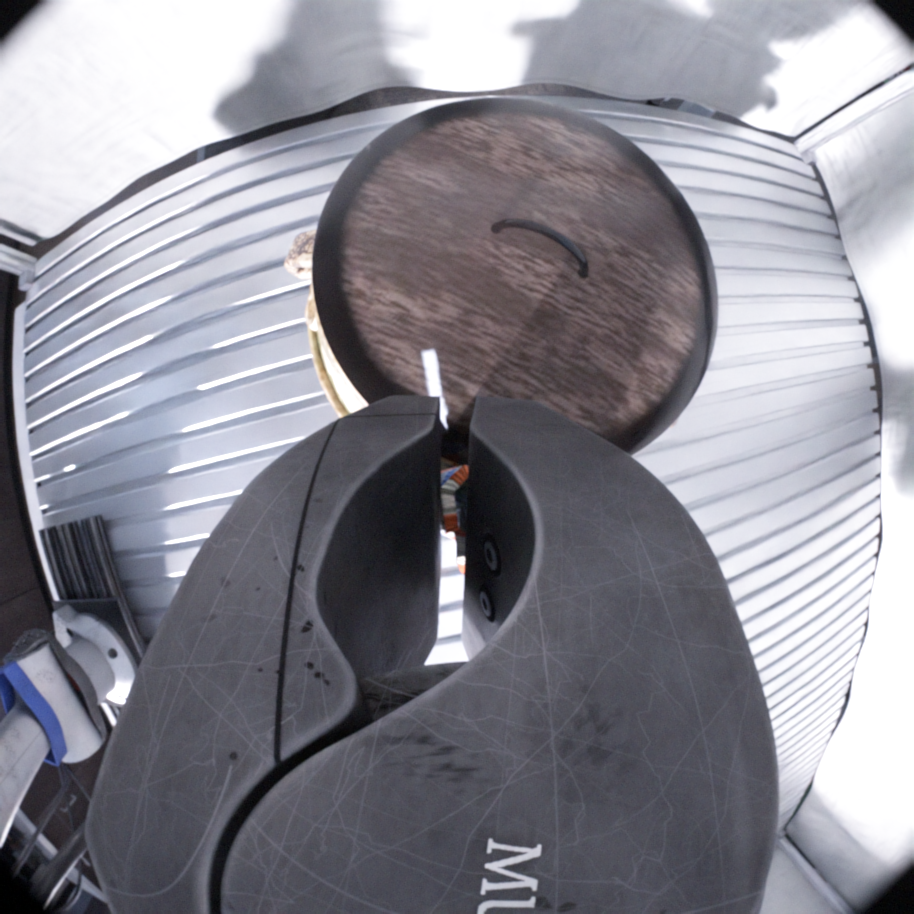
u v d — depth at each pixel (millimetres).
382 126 319
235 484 328
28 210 212
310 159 311
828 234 363
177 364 328
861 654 406
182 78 189
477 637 100
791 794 435
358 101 1064
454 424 142
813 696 403
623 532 50
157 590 328
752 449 360
